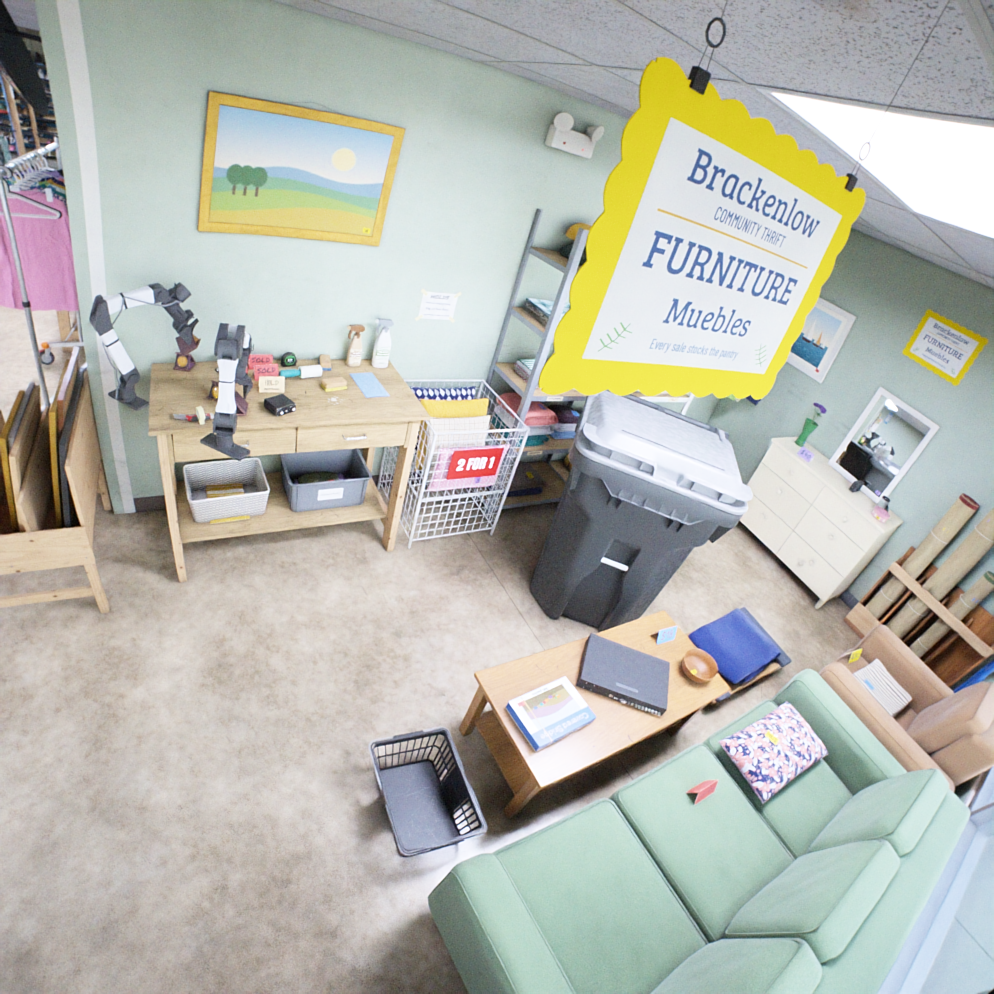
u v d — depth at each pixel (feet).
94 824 4.719
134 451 7.894
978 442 9.186
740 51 2.793
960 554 9.226
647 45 3.385
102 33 4.536
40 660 5.927
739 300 1.973
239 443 6.820
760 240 1.806
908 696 7.413
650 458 7.134
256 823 5.361
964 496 9.167
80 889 4.235
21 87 4.755
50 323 12.847
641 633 7.635
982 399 9.029
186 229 6.284
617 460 7.253
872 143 3.585
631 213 1.487
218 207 6.267
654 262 1.652
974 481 9.322
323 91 5.959
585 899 4.433
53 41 4.401
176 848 4.832
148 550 8.027
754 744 6.040
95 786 5.024
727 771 6.125
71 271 7.785
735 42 2.672
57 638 6.261
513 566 10.237
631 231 1.530
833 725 6.445
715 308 1.937
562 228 9.090
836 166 5.005
